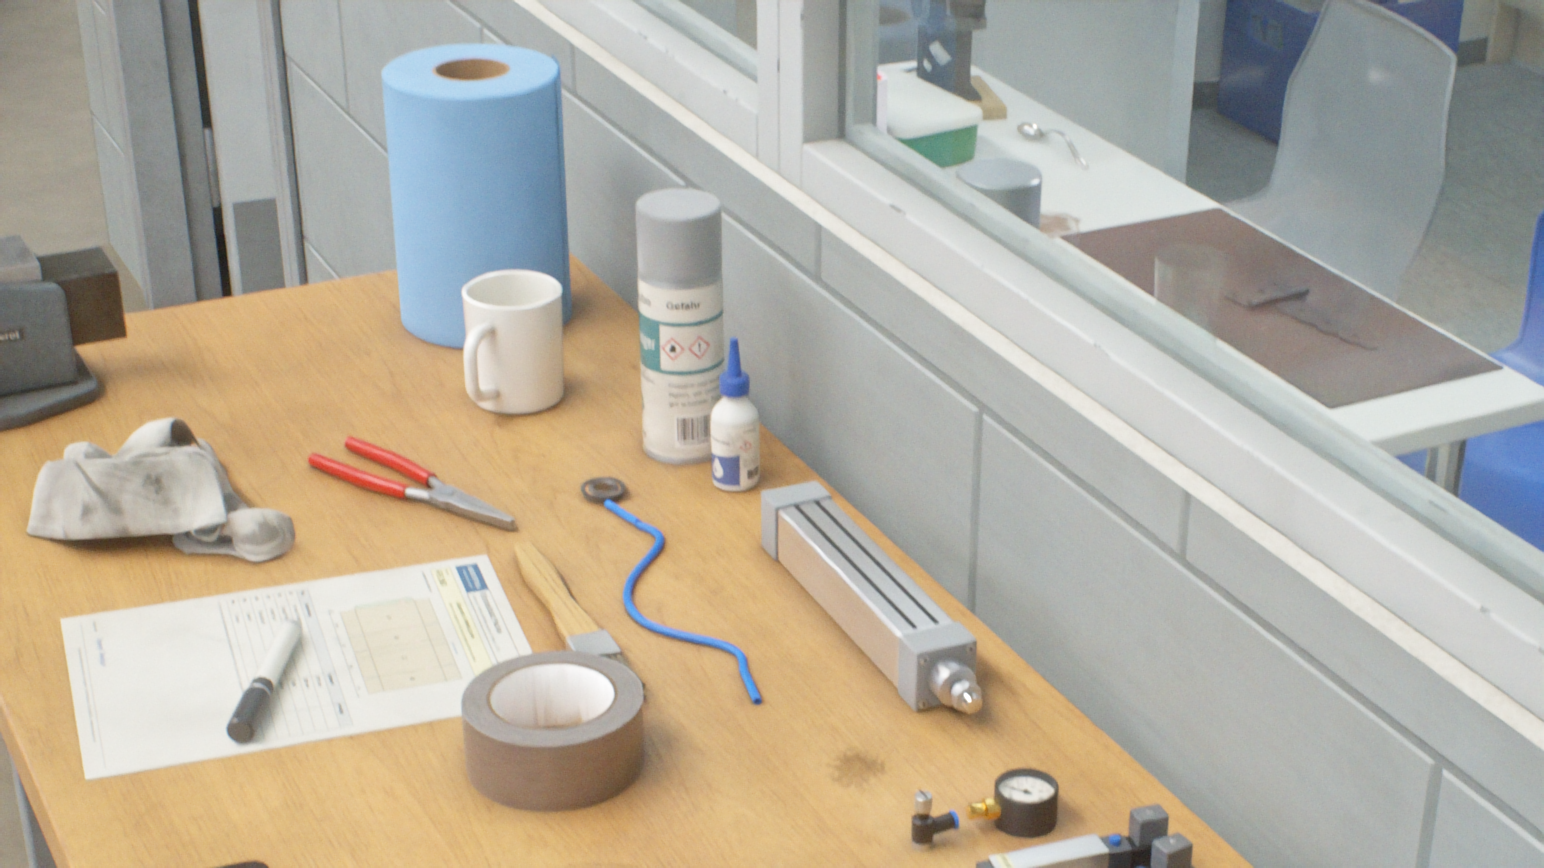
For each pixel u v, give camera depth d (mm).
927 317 1776
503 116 2047
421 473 1906
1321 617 1424
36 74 5447
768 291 2010
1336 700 1429
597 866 1485
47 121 5180
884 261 1833
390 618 1732
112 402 2025
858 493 1941
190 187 4251
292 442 1971
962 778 1579
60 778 1550
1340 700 1425
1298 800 1486
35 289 1970
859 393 1901
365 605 1747
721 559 1822
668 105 2131
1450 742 1342
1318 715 1448
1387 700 1385
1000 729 1630
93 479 1785
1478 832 1337
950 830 1528
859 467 1929
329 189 3147
